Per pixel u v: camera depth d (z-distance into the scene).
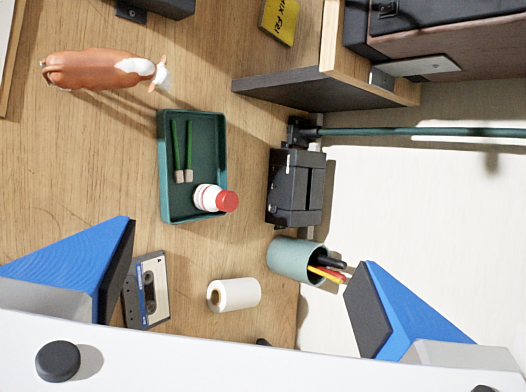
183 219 0.508
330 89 0.492
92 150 0.427
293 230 0.702
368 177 0.634
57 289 0.075
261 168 0.623
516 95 0.478
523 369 0.466
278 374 0.059
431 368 0.068
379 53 0.416
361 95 0.516
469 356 0.091
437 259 0.555
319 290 0.708
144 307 0.486
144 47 0.457
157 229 0.497
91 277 0.086
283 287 0.699
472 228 0.521
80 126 0.415
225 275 0.592
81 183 0.423
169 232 0.511
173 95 0.493
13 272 0.080
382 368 0.065
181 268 0.531
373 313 0.111
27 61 0.368
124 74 0.374
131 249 0.114
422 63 0.421
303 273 0.594
